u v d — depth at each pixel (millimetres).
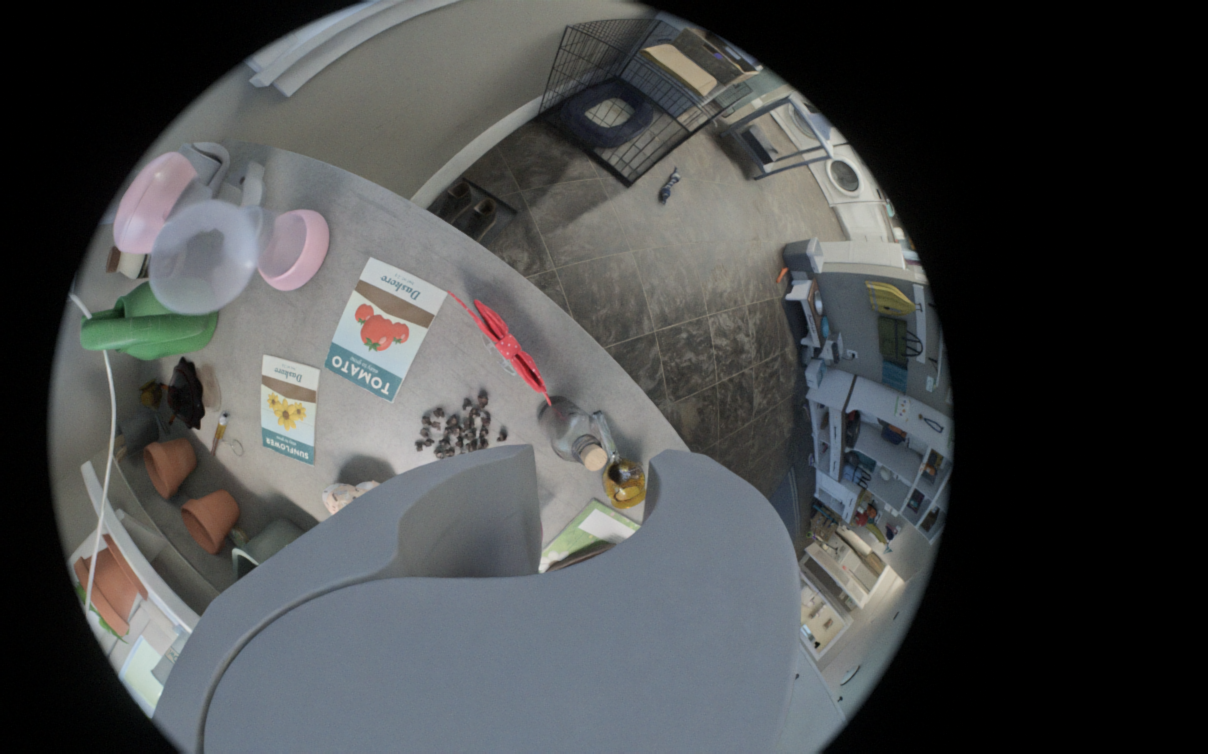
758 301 1008
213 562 234
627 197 831
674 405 1228
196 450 229
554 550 308
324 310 195
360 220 167
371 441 245
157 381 178
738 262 925
